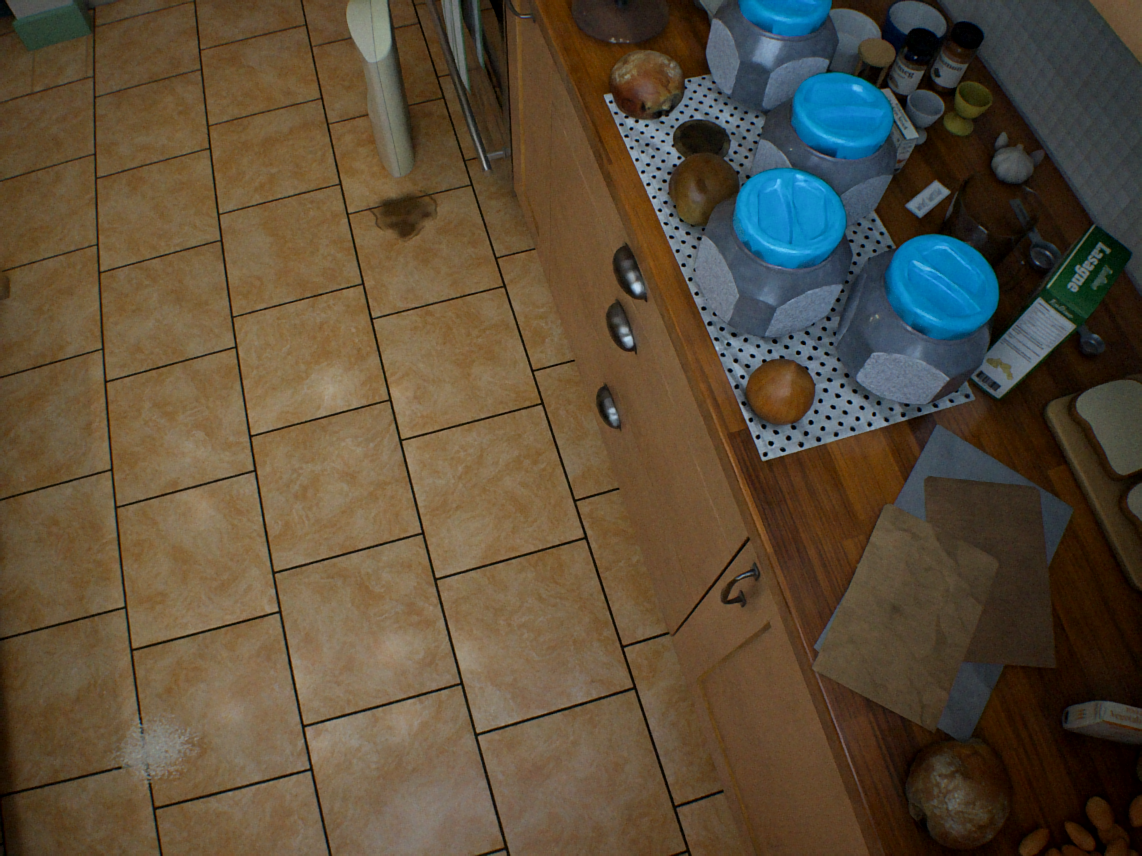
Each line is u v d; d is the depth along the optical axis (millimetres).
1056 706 817
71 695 1670
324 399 1957
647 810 1603
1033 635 846
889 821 774
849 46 1186
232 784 1609
